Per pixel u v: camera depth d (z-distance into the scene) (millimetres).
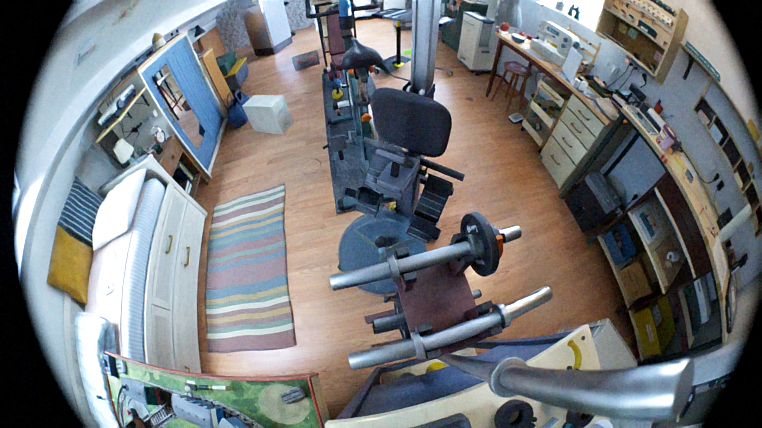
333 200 1564
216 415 271
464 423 247
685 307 466
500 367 191
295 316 1156
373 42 3179
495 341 696
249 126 2083
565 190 1463
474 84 2399
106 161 893
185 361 795
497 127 1971
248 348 1027
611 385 58
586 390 73
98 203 746
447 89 2313
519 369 165
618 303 1062
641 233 840
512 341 568
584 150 1226
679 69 476
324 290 1242
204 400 315
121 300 545
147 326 632
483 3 2115
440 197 986
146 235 841
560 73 1237
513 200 1542
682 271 610
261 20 2632
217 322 1088
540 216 1467
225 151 1901
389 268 387
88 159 688
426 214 1023
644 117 761
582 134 1205
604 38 974
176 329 844
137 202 858
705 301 346
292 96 2332
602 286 1151
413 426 258
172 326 827
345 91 2297
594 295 1127
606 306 1071
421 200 1021
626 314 1004
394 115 745
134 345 498
